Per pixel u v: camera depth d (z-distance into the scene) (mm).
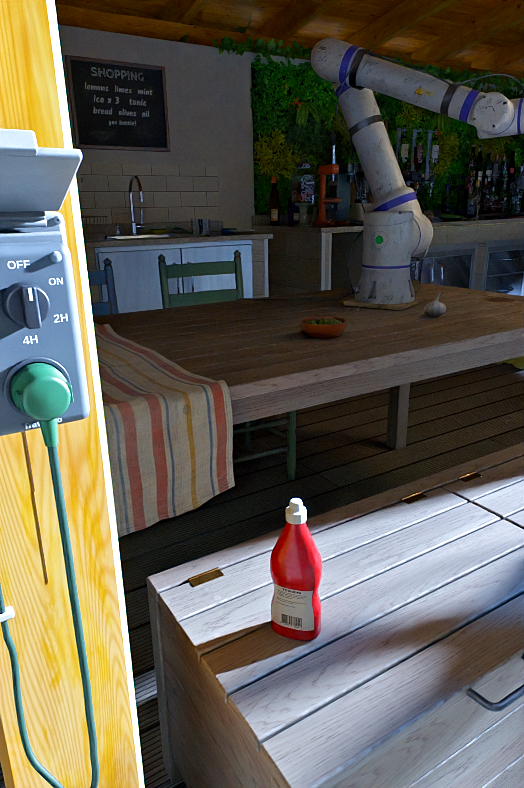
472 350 1528
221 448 1100
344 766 673
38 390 373
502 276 4718
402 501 1256
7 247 373
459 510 1215
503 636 866
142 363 1245
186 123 3847
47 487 521
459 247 4353
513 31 4964
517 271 4805
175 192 3920
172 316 1787
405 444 2616
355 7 4207
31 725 577
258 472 2408
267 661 824
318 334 1448
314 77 4202
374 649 843
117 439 980
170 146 3830
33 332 392
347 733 712
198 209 4040
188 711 957
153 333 1550
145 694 1328
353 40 4680
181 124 3832
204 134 3932
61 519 413
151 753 1186
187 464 1059
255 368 1206
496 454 1480
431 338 1434
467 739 852
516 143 5572
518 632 873
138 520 1044
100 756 634
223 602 952
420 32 4772
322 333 1443
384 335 1480
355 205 4265
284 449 2278
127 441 991
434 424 2891
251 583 993
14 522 513
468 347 1429
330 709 746
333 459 2515
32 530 524
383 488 2254
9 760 575
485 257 4541
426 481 1343
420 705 750
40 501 521
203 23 4204
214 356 1304
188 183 3952
